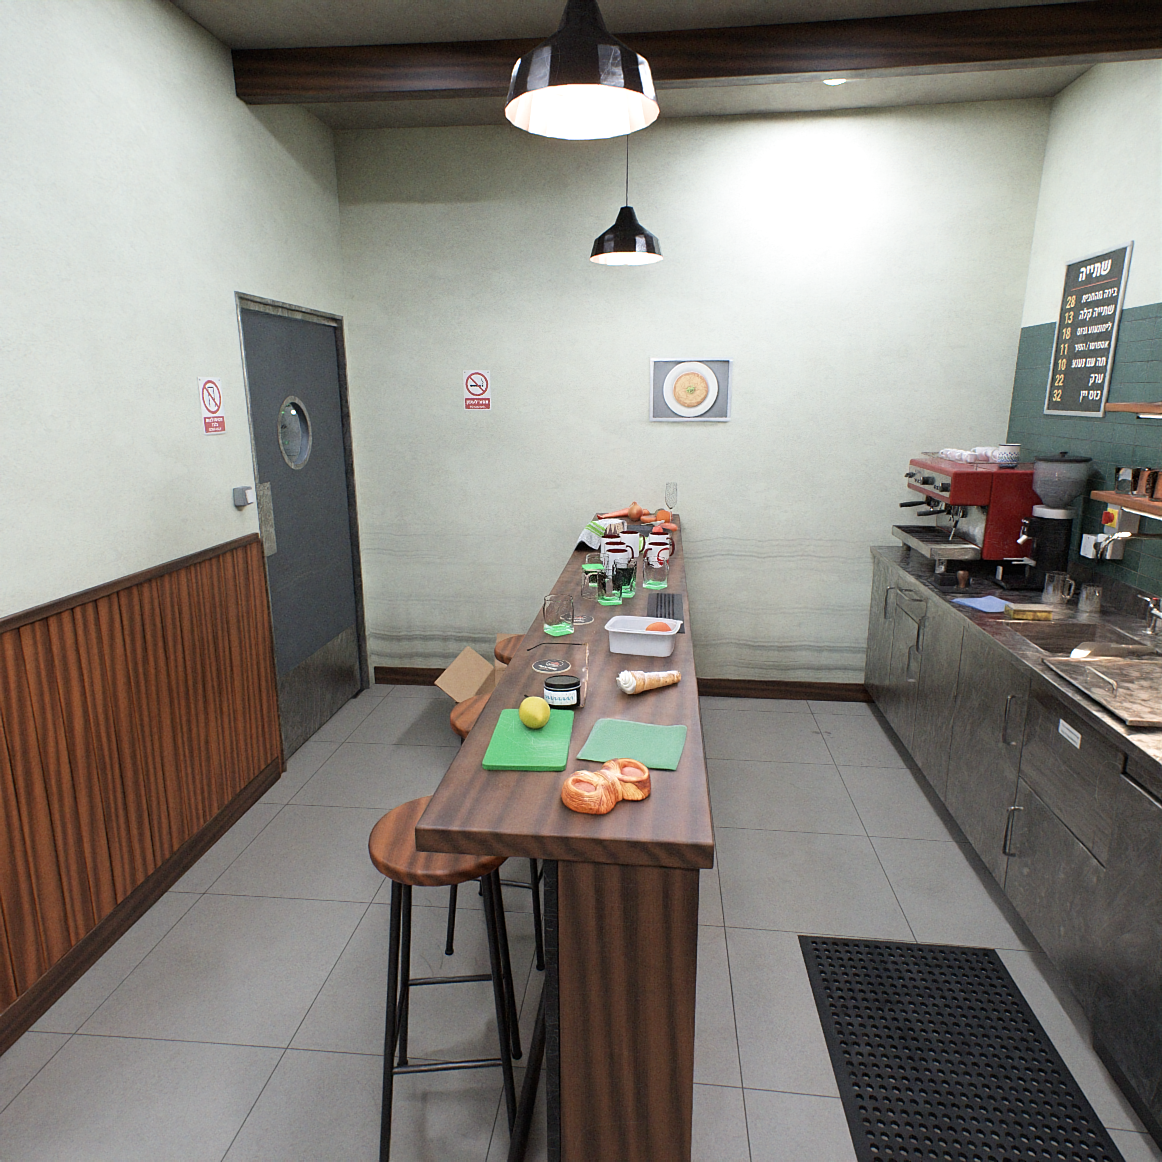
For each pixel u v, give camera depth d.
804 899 2.706
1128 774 1.949
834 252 3.894
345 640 4.353
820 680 4.406
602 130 1.645
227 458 3.100
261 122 3.327
